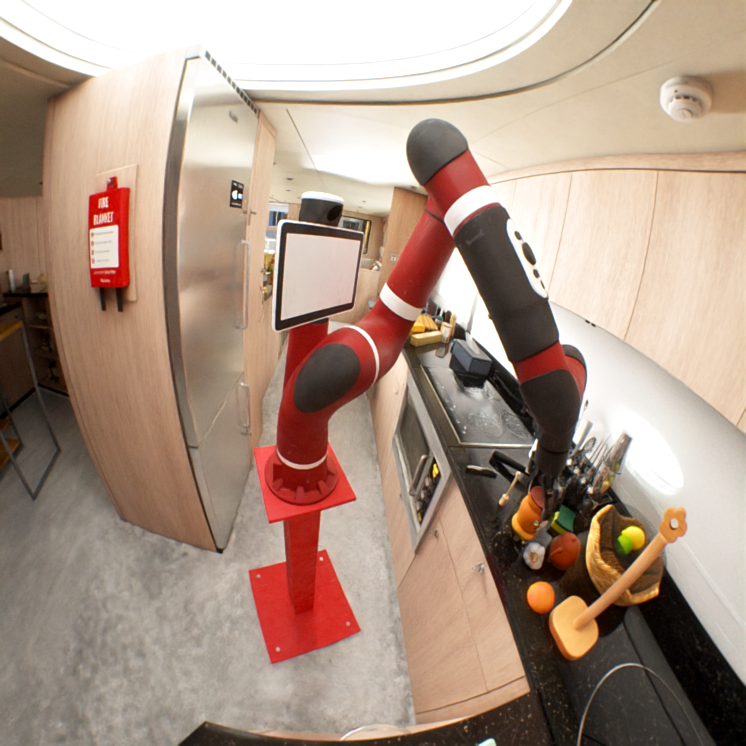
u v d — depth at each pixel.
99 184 0.459
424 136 0.316
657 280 0.405
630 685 0.188
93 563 0.785
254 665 0.777
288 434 0.566
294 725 0.594
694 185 0.231
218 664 0.723
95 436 0.833
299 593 0.934
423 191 2.289
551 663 0.298
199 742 0.148
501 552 0.546
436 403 1.108
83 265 0.555
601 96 0.294
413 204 2.471
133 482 0.952
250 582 1.103
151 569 0.951
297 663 0.838
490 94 0.555
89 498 1.064
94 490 1.127
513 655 0.378
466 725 0.229
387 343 0.600
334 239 0.480
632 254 0.482
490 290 0.328
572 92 0.348
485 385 1.346
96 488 1.147
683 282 0.321
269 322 2.328
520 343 0.318
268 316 2.261
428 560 0.912
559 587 0.450
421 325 1.927
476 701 0.413
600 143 0.468
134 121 0.415
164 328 0.692
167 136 0.467
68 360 0.676
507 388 1.369
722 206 0.174
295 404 0.517
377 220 6.576
